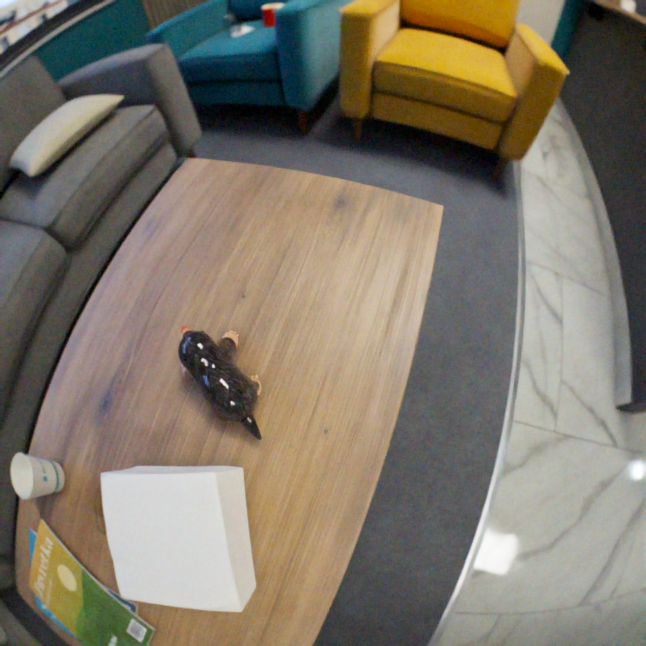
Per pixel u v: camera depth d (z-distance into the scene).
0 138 0.498
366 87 0.901
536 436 0.736
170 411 0.379
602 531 0.585
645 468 0.636
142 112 0.715
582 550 0.574
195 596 0.225
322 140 1.213
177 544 0.248
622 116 0.752
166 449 0.359
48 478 0.296
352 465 0.350
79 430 0.366
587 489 0.653
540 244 0.985
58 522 0.305
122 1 0.733
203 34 0.966
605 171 0.970
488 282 0.921
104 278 0.468
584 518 0.618
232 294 0.442
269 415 0.376
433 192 1.075
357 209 0.496
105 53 0.908
